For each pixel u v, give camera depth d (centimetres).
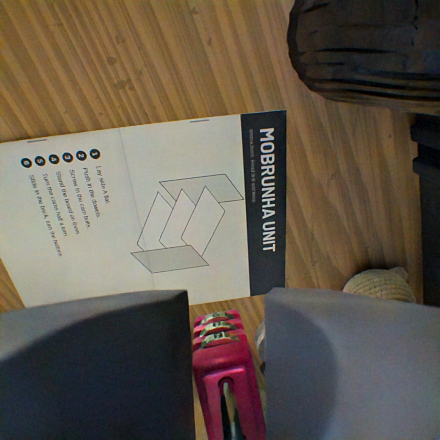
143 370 5.1
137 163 19.6
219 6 16.5
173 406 6.0
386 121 20.6
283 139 20.1
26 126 17.9
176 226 21.9
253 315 27.0
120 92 17.8
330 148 21.0
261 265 24.4
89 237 21.4
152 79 17.7
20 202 19.7
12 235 20.6
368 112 20.2
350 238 24.6
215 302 25.8
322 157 21.2
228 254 23.5
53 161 18.8
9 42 15.9
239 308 26.4
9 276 22.3
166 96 18.2
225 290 25.0
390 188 23.0
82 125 18.3
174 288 24.3
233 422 6.4
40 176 19.1
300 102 19.3
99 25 16.2
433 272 25.1
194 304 25.3
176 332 6.4
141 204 20.8
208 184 20.8
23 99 17.3
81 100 17.7
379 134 21.0
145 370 5.2
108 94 17.8
